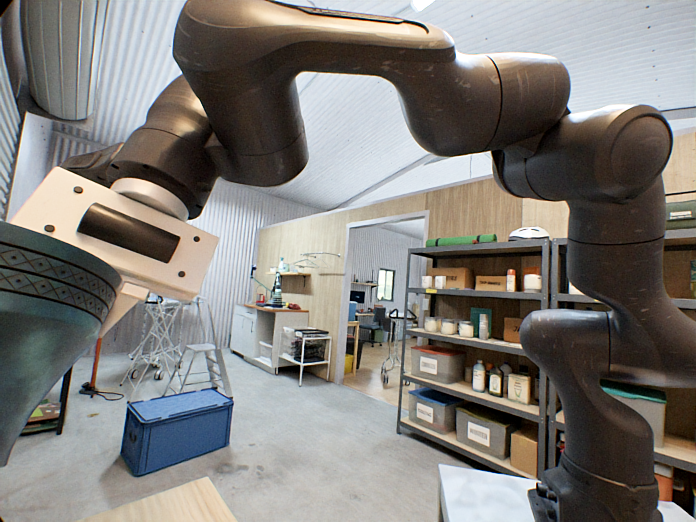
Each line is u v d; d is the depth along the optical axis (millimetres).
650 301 425
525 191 436
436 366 2536
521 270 2501
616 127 308
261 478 1893
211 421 2155
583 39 2569
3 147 1771
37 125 3041
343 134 4721
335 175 5866
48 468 1844
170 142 292
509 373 2339
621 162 313
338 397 3480
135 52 3213
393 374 4702
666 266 1896
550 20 2468
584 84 3109
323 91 3884
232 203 5834
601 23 2399
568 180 353
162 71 3436
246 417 2756
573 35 2552
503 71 325
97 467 1890
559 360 504
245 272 5999
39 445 2080
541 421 1893
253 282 6087
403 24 288
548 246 1979
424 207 3285
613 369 471
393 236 9085
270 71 253
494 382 2241
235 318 5265
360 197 6608
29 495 1599
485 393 2294
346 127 4570
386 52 271
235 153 319
